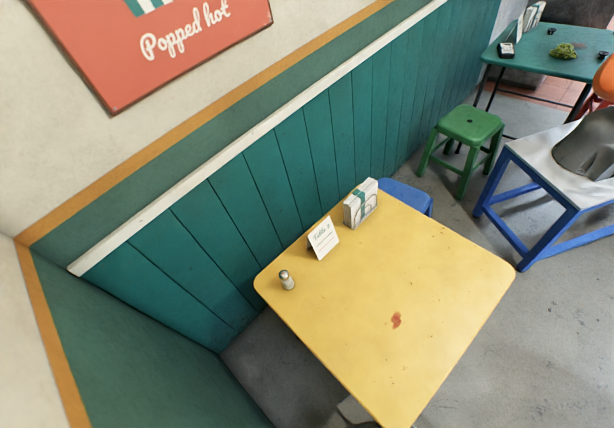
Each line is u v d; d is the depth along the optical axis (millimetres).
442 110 2198
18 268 548
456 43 1795
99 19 542
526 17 1598
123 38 585
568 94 2288
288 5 837
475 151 1574
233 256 1212
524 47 1550
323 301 885
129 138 704
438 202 1878
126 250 833
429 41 1529
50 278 628
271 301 915
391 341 779
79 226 715
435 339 761
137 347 741
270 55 879
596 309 1327
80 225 715
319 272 947
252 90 894
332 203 1621
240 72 835
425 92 1808
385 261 927
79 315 612
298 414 1305
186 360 1001
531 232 1630
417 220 998
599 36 1494
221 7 695
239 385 1373
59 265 721
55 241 689
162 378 719
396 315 818
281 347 1505
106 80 600
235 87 848
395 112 1641
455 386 1258
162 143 770
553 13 2457
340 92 1194
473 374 1272
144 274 922
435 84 1863
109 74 599
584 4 2280
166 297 1044
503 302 1433
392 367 740
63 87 562
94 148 657
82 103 599
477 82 2547
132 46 604
